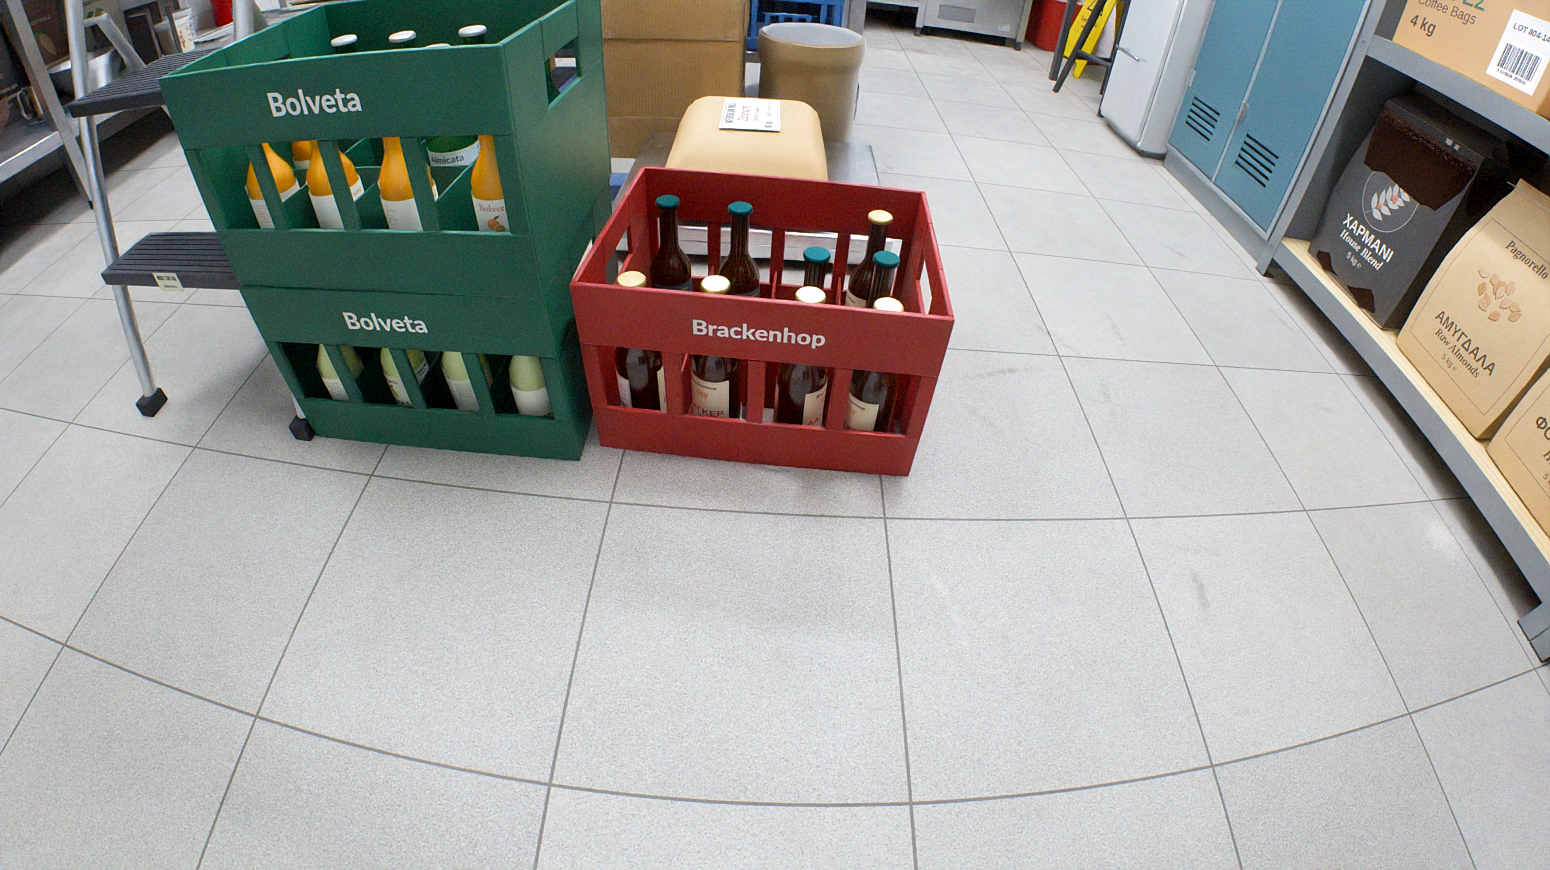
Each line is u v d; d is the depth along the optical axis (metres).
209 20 2.010
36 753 0.357
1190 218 1.530
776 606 0.654
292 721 0.475
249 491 0.668
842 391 0.715
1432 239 0.884
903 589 0.681
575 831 0.456
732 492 0.767
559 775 0.493
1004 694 0.589
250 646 0.521
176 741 0.422
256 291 0.594
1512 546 0.651
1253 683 0.589
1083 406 0.934
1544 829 0.392
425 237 0.565
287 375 0.678
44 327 0.839
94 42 1.373
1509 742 0.483
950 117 1.902
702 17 1.271
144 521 0.598
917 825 0.486
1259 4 1.285
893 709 0.574
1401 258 0.958
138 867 0.324
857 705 0.575
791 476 0.794
